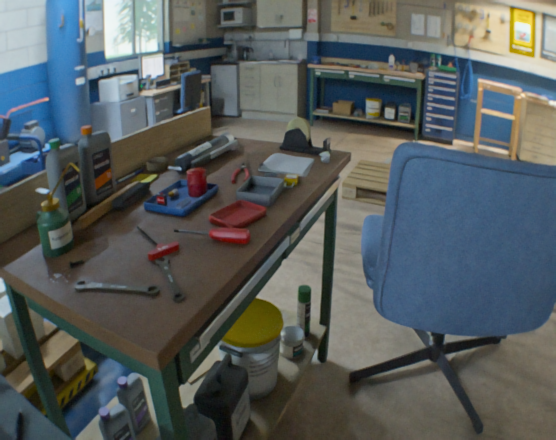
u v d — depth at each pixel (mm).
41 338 1673
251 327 1454
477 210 1194
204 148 1486
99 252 914
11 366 1494
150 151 1527
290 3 6369
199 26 6584
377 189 3684
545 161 4987
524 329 1362
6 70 3429
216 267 863
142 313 718
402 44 6082
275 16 6519
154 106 4959
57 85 3785
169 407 744
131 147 1421
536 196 1133
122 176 1403
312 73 6321
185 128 1714
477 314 1342
